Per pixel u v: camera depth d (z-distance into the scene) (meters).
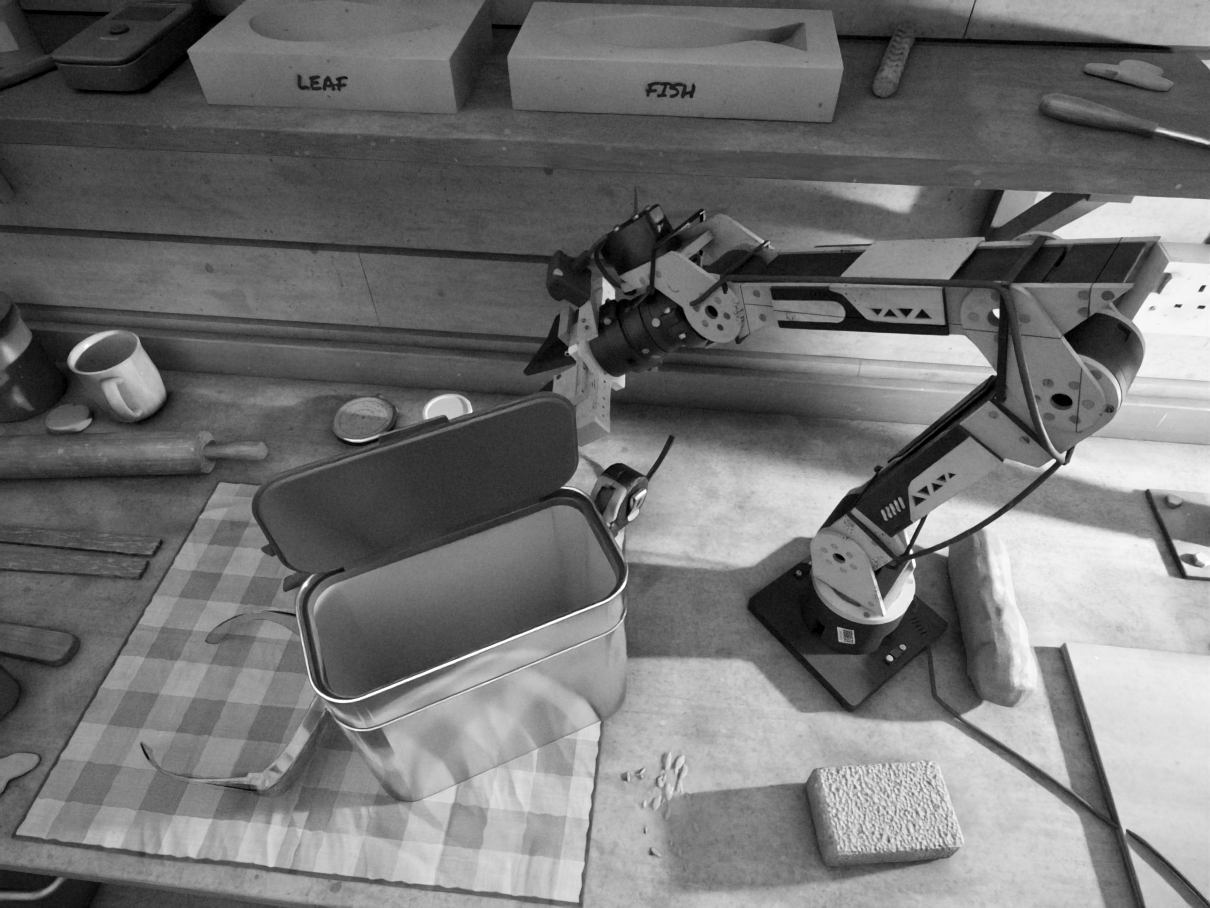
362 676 0.689
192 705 0.734
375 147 0.572
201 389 1.025
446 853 0.646
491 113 0.583
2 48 0.631
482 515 0.613
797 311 0.539
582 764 0.693
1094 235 0.771
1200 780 0.667
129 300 0.989
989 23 0.641
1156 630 0.775
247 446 0.905
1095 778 0.681
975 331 0.462
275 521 0.522
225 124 0.576
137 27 0.626
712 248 0.640
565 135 0.558
